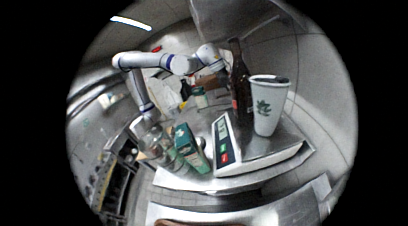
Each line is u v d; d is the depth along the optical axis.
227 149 0.255
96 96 0.691
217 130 0.356
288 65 0.175
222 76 0.450
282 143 0.173
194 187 0.247
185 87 1.977
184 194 0.881
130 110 1.915
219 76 0.456
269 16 0.085
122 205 0.586
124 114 1.676
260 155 0.174
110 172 0.643
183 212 0.176
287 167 0.199
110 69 0.620
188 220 0.153
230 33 0.370
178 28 0.995
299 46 0.085
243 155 0.189
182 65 0.282
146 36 0.866
